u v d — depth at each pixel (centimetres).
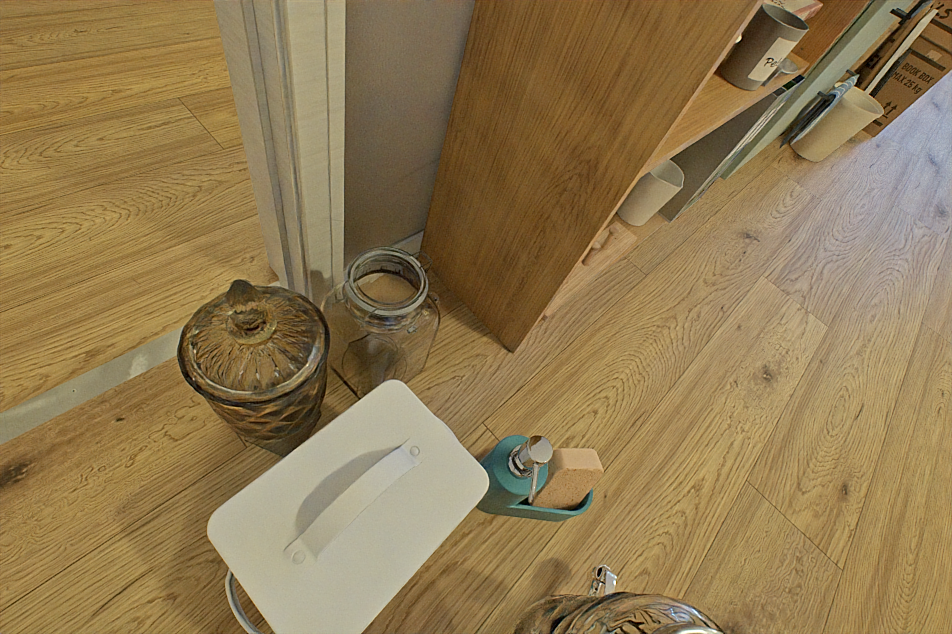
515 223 66.1
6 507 54.0
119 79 98.4
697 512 75.4
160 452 61.1
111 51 102.7
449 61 58.8
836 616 71.4
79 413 61.3
